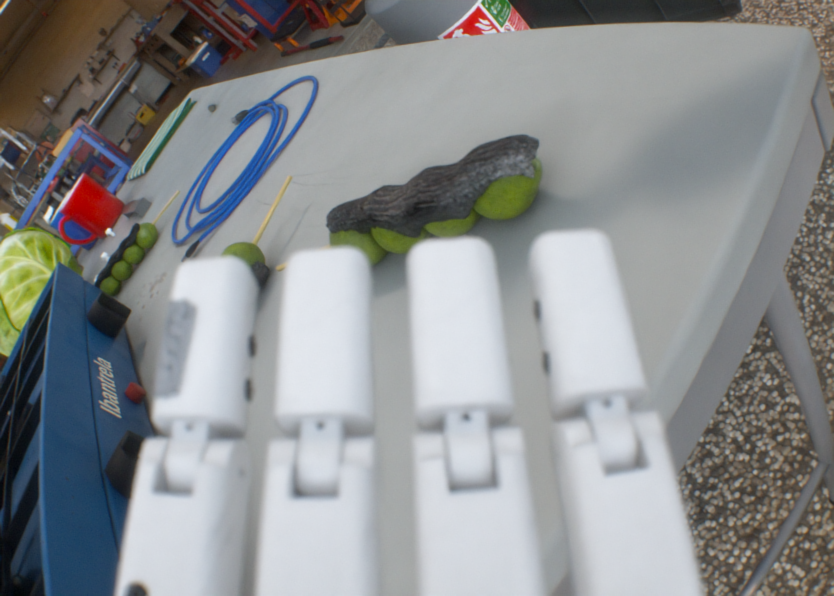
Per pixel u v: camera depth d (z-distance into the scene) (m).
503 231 0.225
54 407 0.260
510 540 0.064
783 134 0.162
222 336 0.086
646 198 0.185
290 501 0.069
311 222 0.345
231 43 5.838
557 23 1.424
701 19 1.221
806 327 0.734
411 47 0.395
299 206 0.370
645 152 0.195
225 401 0.081
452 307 0.086
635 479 0.068
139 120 8.173
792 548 0.581
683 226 0.168
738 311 0.171
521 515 0.066
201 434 0.079
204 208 0.512
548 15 1.411
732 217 0.157
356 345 0.084
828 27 0.935
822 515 0.575
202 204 0.539
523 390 0.179
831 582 0.510
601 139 0.215
